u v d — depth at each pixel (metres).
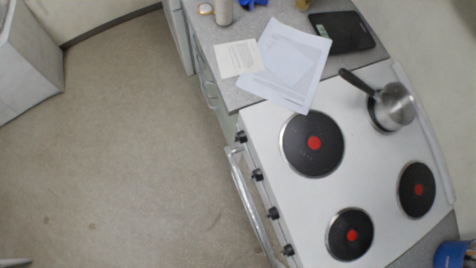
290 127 0.720
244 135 0.757
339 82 0.775
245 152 0.850
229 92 0.757
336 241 0.631
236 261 1.443
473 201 0.554
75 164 1.581
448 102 0.612
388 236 0.638
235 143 1.006
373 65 0.800
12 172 1.534
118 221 1.489
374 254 0.623
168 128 1.670
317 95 0.759
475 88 0.481
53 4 1.376
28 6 1.247
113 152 1.615
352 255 0.618
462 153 0.592
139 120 1.681
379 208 0.664
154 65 1.801
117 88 1.746
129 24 1.912
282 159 0.703
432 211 0.656
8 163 1.552
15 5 1.072
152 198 1.541
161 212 1.518
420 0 0.567
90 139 1.635
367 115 0.741
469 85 0.502
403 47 0.737
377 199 0.671
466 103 0.533
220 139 1.657
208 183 1.578
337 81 0.775
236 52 0.796
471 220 0.563
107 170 1.580
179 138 1.653
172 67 1.797
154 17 1.932
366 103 0.752
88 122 1.670
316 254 0.628
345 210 0.659
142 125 1.672
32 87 1.445
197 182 1.578
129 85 1.753
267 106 0.745
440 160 0.678
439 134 0.690
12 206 1.455
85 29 1.773
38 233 1.417
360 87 0.678
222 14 0.770
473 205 0.554
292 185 0.683
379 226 0.648
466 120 0.549
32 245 1.383
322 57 0.792
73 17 1.594
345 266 0.616
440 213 0.652
